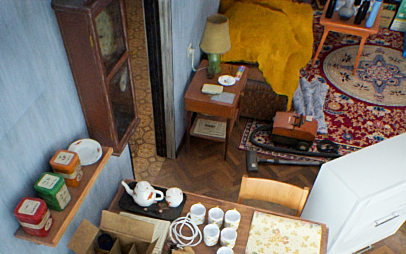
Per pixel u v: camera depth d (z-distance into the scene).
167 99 2.821
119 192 2.098
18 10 1.077
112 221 1.679
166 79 2.682
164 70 2.627
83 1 1.182
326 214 2.380
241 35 3.066
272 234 1.941
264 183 2.061
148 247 1.641
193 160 3.322
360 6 3.596
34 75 1.214
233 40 3.089
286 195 2.074
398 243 2.842
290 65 3.425
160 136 3.141
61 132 1.450
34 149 1.311
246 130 3.554
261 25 3.093
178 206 2.040
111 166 1.999
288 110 3.356
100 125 1.597
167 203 2.051
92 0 1.208
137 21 4.732
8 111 1.139
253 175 3.227
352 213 2.152
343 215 2.233
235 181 3.184
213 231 1.912
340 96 3.881
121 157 2.104
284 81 3.275
